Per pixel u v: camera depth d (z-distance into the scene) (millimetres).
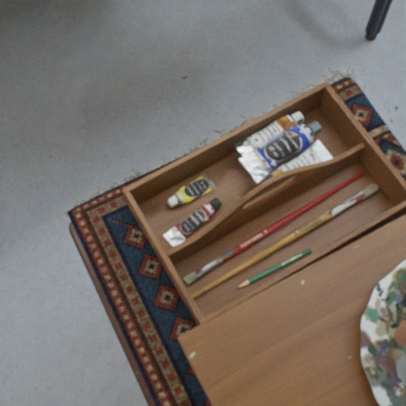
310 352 717
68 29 1733
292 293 744
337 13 1728
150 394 798
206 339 726
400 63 1660
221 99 1634
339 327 727
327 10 1733
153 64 1681
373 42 1688
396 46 1681
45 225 1512
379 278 748
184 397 790
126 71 1675
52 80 1670
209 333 729
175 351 812
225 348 722
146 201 886
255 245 856
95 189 1545
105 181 1553
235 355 718
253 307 739
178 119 1614
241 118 1610
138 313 832
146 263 858
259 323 732
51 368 1382
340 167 881
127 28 1729
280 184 842
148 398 796
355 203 866
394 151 908
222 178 896
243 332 728
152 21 1735
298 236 849
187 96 1640
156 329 823
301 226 854
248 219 857
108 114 1626
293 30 1711
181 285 777
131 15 1745
